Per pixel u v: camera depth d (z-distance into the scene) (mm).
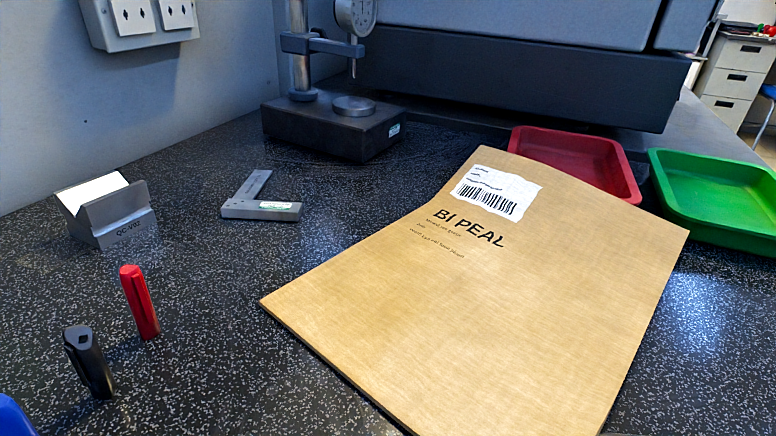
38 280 293
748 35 2666
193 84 530
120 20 392
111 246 330
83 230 324
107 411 213
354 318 274
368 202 416
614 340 269
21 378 227
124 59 437
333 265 320
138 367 237
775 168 2725
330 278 307
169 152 490
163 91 490
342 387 234
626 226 362
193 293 291
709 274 346
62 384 225
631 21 534
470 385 234
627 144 609
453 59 636
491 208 392
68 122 399
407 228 371
